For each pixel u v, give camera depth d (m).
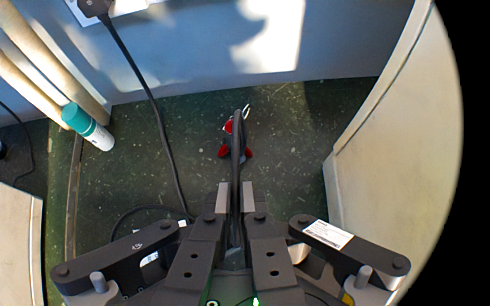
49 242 0.322
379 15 0.257
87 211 0.335
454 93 0.053
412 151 0.093
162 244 0.088
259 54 0.364
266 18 0.298
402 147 0.104
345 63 0.369
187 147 0.348
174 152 0.349
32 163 0.390
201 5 0.282
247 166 0.319
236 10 0.288
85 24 0.246
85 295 0.062
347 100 0.325
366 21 0.275
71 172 0.373
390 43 0.304
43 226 0.337
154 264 0.097
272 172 0.308
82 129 0.306
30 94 0.313
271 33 0.323
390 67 0.108
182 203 0.308
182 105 0.380
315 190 0.284
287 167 0.306
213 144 0.342
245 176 0.314
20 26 0.202
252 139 0.333
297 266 0.084
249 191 0.124
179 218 0.307
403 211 0.097
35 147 0.414
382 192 0.127
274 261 0.062
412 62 0.084
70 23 0.288
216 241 0.077
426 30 0.065
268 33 0.323
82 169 0.369
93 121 0.322
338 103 0.327
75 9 0.224
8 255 0.227
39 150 0.408
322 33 0.312
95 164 0.368
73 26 0.294
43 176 0.380
